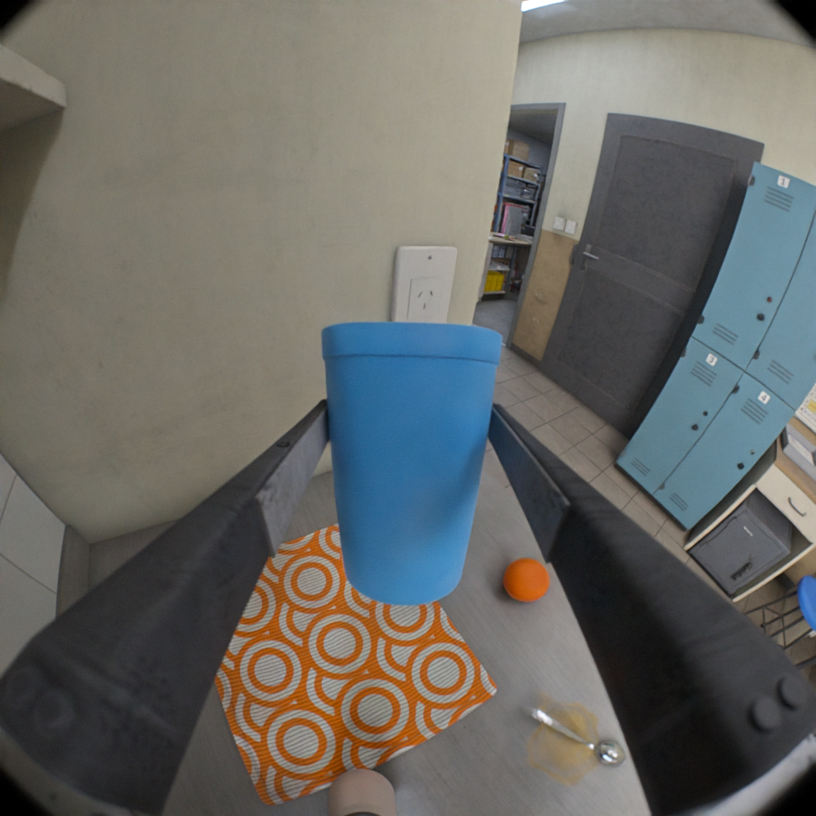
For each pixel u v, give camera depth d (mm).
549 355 2386
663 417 1323
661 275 1423
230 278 231
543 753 172
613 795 120
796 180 436
